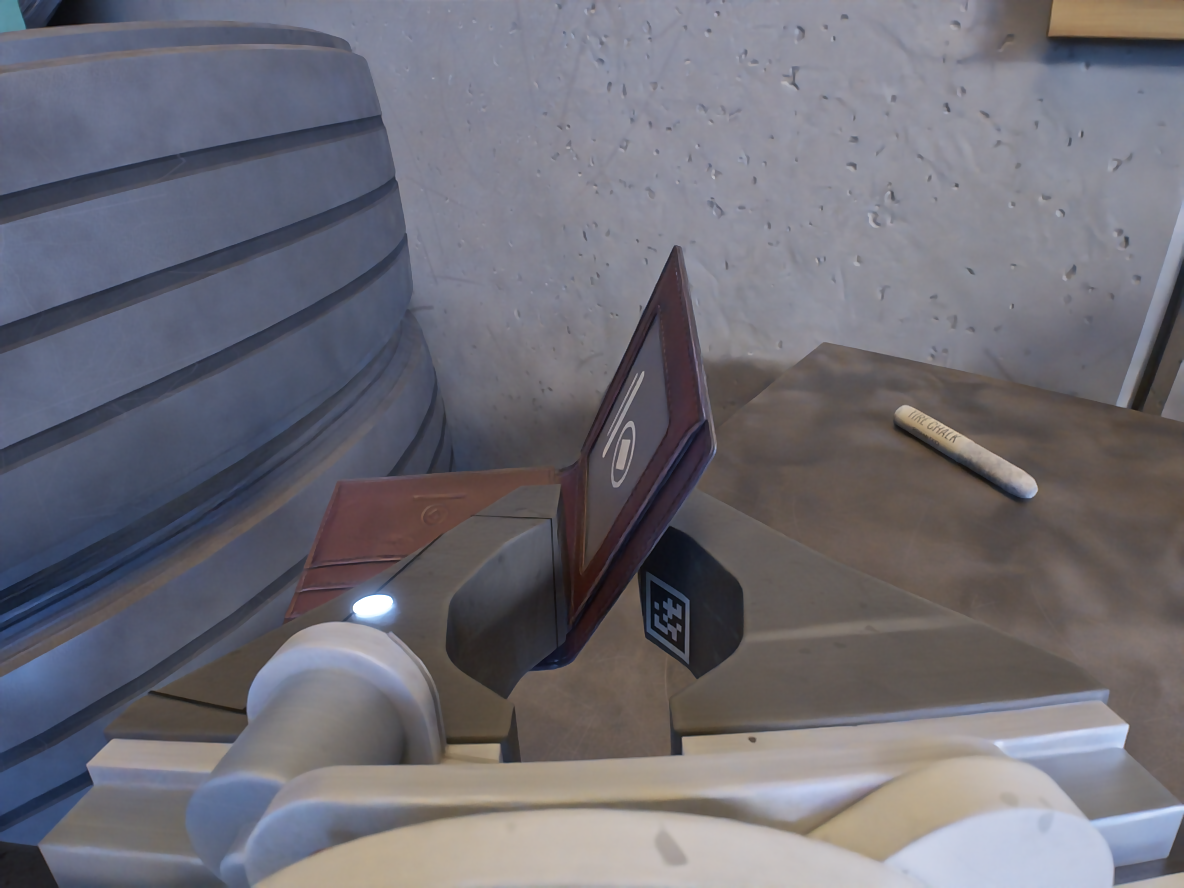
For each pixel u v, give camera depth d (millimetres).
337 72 465
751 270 609
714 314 661
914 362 506
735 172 572
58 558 337
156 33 317
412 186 893
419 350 687
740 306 636
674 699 59
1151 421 401
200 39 344
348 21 819
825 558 87
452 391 1077
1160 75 346
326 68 448
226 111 354
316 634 51
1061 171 409
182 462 372
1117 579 284
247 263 383
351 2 797
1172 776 200
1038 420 414
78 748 353
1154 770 203
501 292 872
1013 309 472
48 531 318
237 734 56
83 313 304
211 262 361
